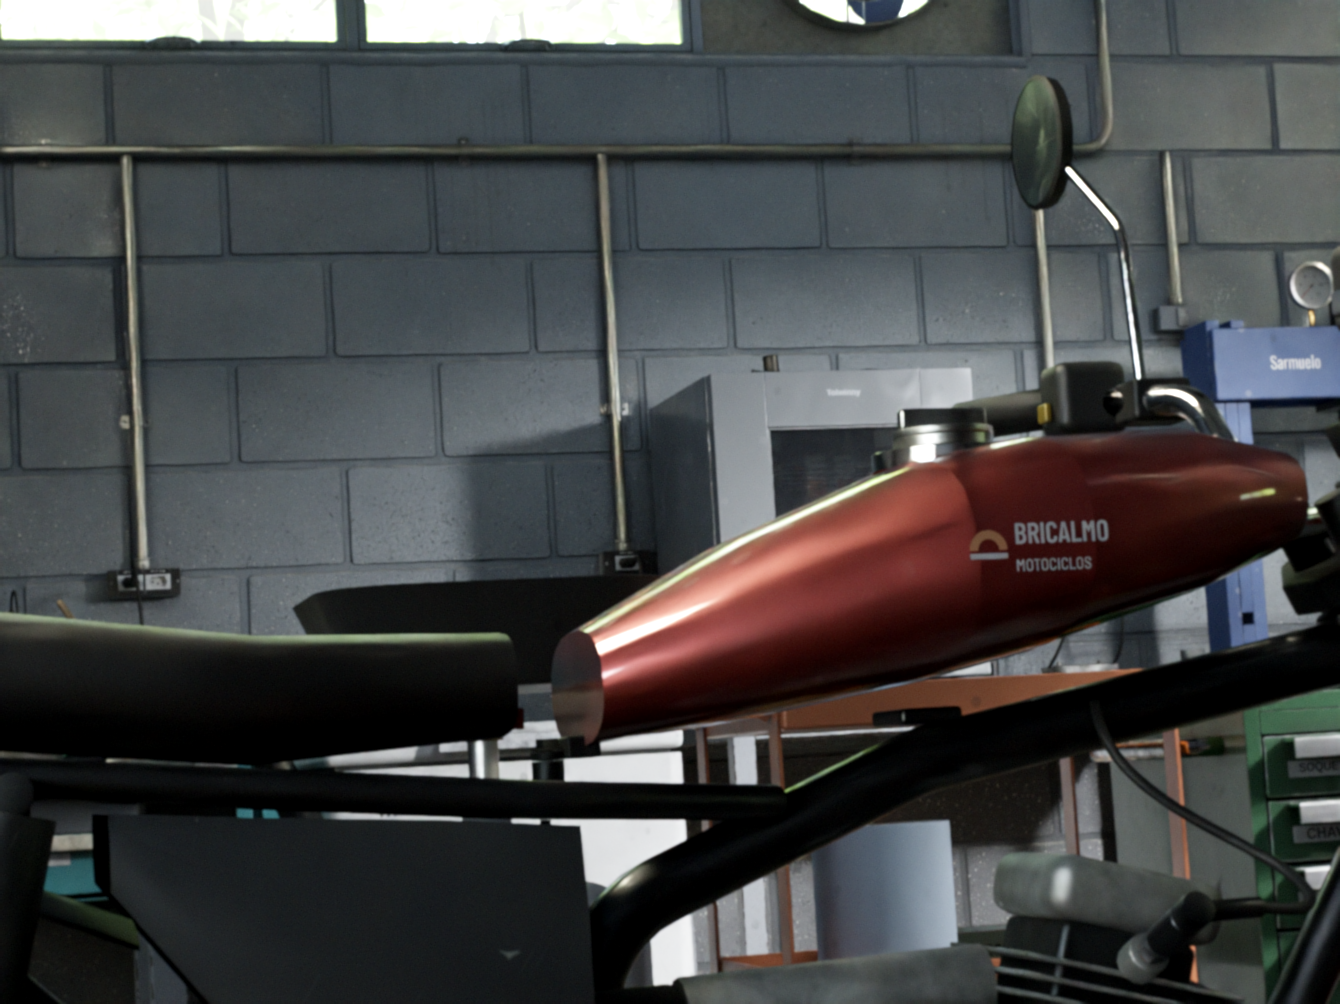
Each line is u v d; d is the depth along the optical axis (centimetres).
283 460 527.6
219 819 151.1
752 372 508.2
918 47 574.4
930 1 576.2
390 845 153.0
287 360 530.2
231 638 154.4
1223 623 534.0
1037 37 574.7
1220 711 176.3
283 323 530.5
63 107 524.9
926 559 159.7
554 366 542.3
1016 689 332.2
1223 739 343.2
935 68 568.5
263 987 149.8
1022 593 160.2
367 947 151.3
